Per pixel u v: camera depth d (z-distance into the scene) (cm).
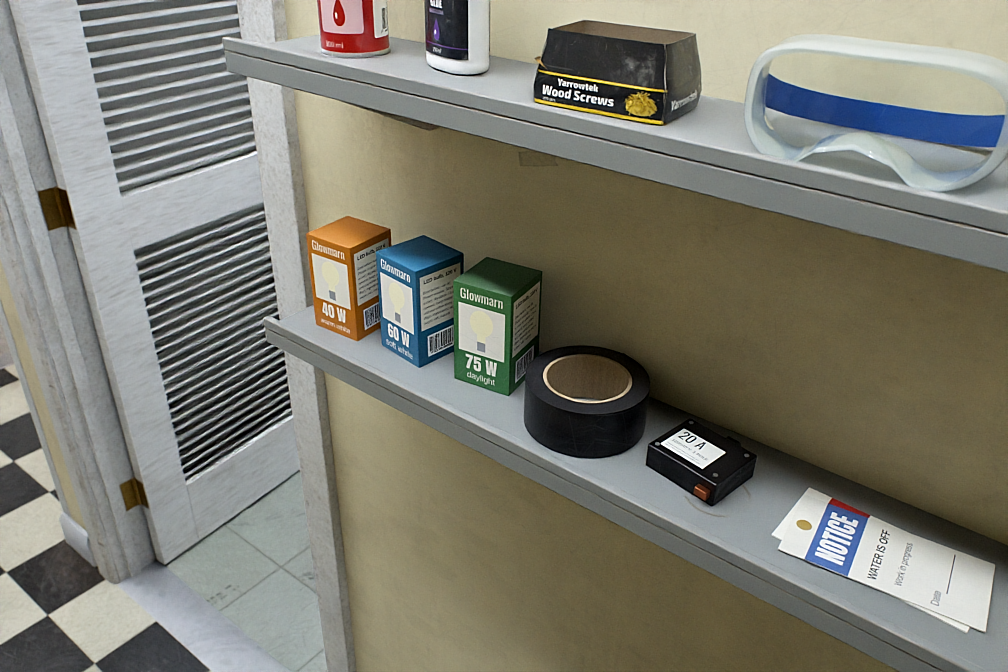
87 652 205.3
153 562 231.2
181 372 214.5
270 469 254.2
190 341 235.3
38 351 187.9
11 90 163.7
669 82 57.2
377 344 89.6
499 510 105.0
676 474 69.9
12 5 157.3
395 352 87.8
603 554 95.8
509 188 83.1
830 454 71.9
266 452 250.4
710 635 89.9
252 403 261.8
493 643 118.1
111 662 202.9
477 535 110.2
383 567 129.7
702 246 71.9
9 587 222.8
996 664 55.2
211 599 220.6
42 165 173.0
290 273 110.9
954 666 53.9
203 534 238.4
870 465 69.9
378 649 142.0
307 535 242.0
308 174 102.8
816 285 66.7
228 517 245.0
